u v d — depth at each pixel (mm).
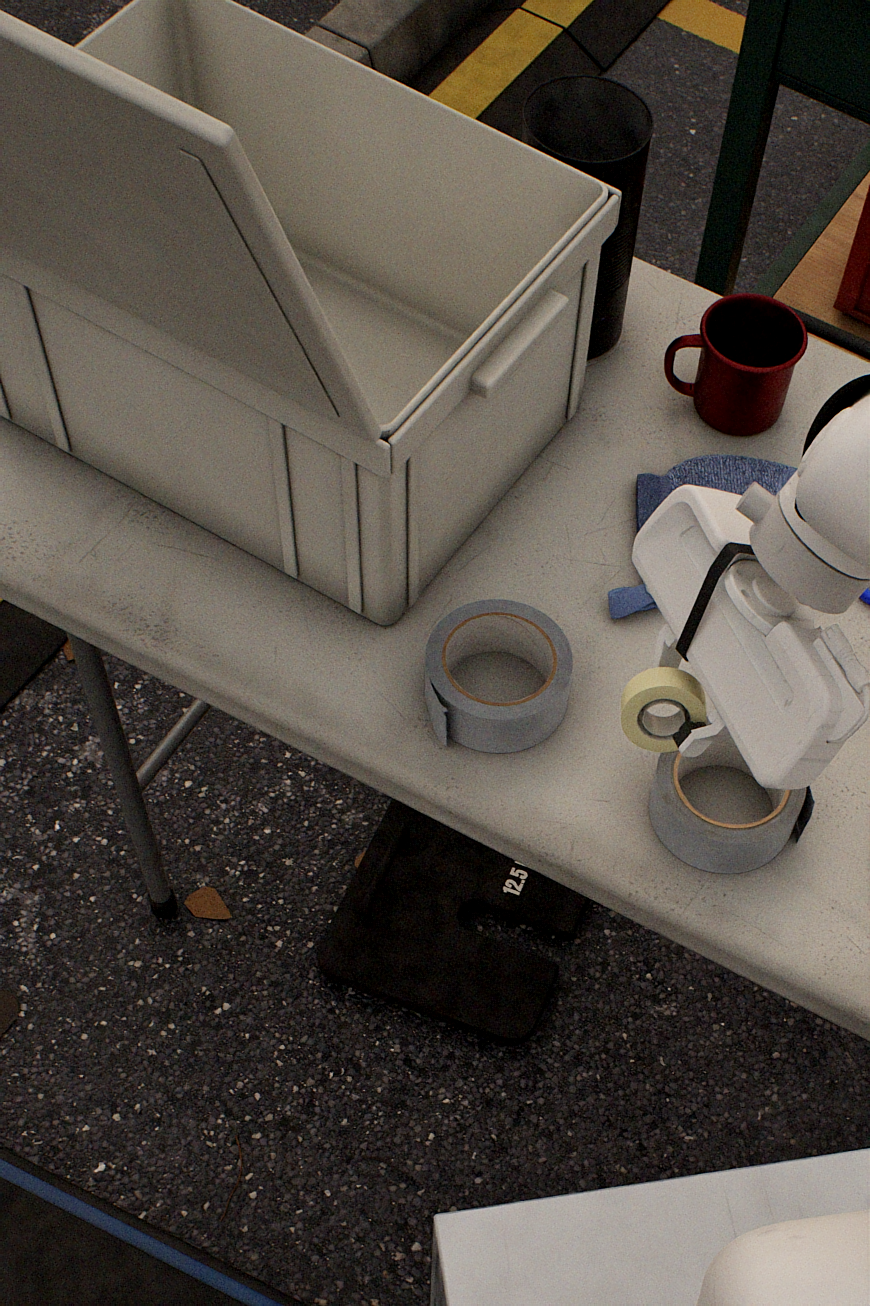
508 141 1164
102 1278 1584
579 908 1943
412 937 1905
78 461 1263
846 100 1621
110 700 1519
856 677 890
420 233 1283
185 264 891
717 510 945
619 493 1300
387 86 1184
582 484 1301
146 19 1210
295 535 1178
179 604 1211
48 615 1223
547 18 2646
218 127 715
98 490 1252
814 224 2199
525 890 1947
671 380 1325
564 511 1286
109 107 744
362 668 1201
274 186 1329
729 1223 1015
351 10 2528
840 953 1132
